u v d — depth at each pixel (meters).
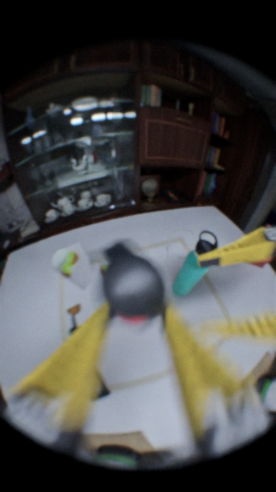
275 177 0.804
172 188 1.256
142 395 0.209
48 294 0.414
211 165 0.874
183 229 0.682
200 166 0.759
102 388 0.183
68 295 0.423
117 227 0.687
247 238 0.098
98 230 0.671
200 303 0.418
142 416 0.147
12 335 0.249
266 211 1.180
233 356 0.265
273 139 0.393
